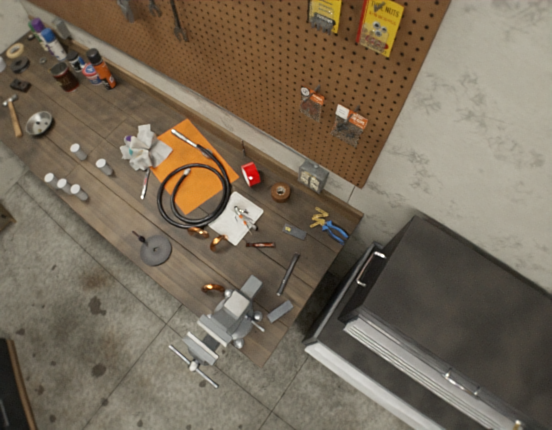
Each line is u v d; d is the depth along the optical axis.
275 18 0.766
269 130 1.200
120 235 1.372
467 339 0.804
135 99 1.681
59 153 1.555
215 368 1.984
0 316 2.115
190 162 1.513
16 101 1.716
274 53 0.866
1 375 1.751
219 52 1.012
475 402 0.869
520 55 0.510
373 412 1.861
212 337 1.097
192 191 1.451
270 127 1.179
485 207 0.849
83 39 1.692
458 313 0.832
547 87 0.518
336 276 2.198
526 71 0.524
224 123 1.445
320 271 1.293
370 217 1.289
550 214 0.718
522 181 0.706
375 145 0.905
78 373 1.970
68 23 1.589
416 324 0.825
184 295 1.265
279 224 1.378
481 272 0.874
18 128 1.605
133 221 1.397
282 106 1.034
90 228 2.381
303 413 1.871
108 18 1.273
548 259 0.829
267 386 1.937
